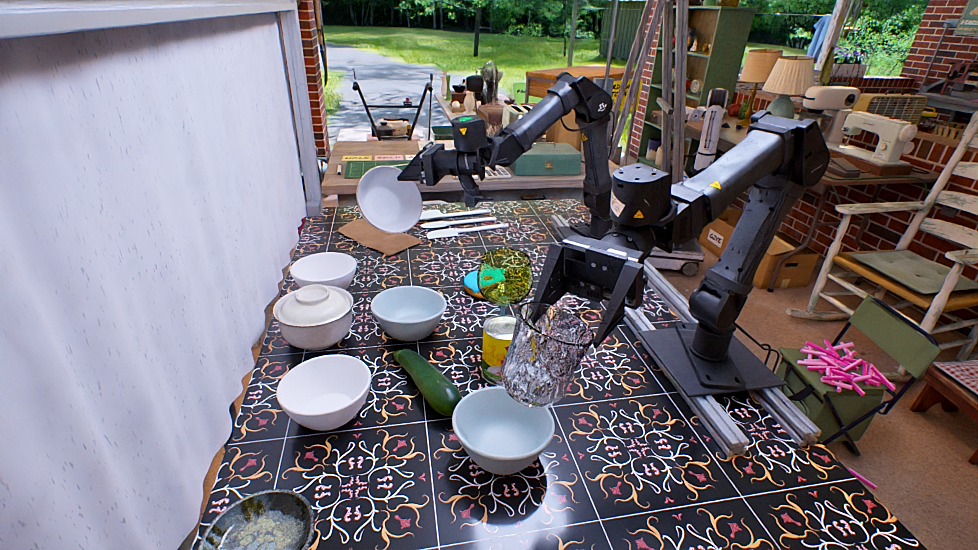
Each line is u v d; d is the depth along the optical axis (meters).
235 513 0.626
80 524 0.421
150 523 0.551
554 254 0.616
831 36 5.120
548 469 0.730
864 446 1.903
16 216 0.378
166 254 0.596
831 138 3.026
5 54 0.368
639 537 0.641
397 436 0.773
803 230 3.562
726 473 0.737
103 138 0.490
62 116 0.435
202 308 0.716
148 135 0.582
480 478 0.711
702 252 2.992
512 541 0.629
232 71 0.917
